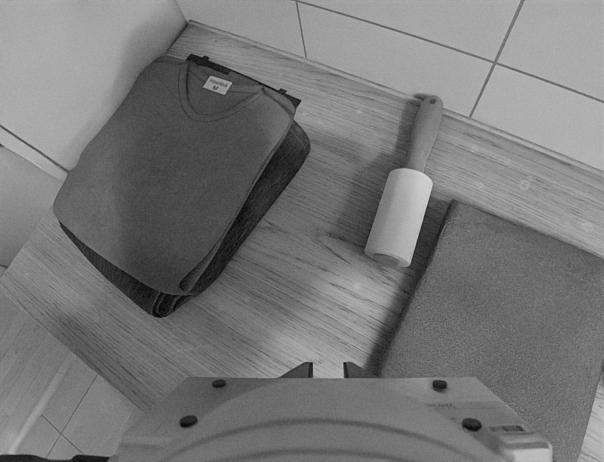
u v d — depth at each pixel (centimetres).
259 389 8.5
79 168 43.5
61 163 52.8
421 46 41.1
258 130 41.2
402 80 47.6
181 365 42.9
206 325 44.0
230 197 39.2
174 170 41.4
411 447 5.2
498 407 12.8
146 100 45.0
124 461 11.2
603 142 38.7
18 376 141.0
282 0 46.0
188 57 53.2
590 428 34.7
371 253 40.9
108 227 40.2
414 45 41.5
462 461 5.2
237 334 43.1
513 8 31.7
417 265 42.4
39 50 43.0
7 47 39.6
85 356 45.1
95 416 131.5
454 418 12.1
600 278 34.7
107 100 54.9
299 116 51.2
